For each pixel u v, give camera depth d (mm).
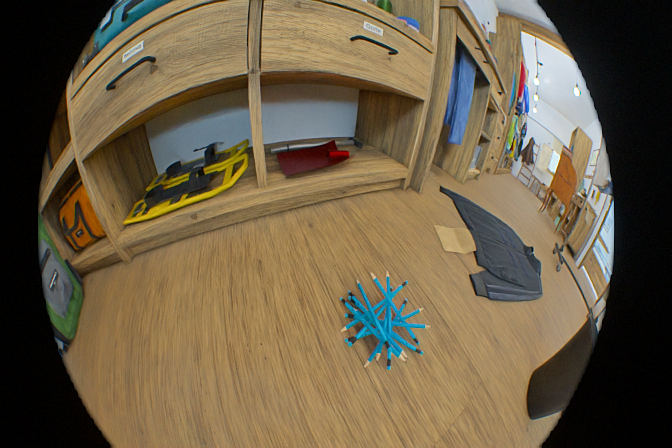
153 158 509
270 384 215
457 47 382
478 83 557
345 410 191
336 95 798
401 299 352
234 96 590
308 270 401
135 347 153
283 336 284
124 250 282
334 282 382
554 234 715
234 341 259
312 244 462
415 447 118
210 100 541
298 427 165
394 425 161
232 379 205
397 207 625
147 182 466
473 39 275
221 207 418
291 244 457
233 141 717
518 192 1429
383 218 567
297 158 628
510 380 130
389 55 336
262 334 280
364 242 480
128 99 116
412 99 532
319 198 597
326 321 314
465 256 452
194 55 170
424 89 444
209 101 541
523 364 135
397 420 168
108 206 206
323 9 212
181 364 188
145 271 308
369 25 264
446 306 330
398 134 669
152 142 466
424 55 354
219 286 339
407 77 398
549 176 1598
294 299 344
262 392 201
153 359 163
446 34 290
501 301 309
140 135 368
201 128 593
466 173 897
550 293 245
